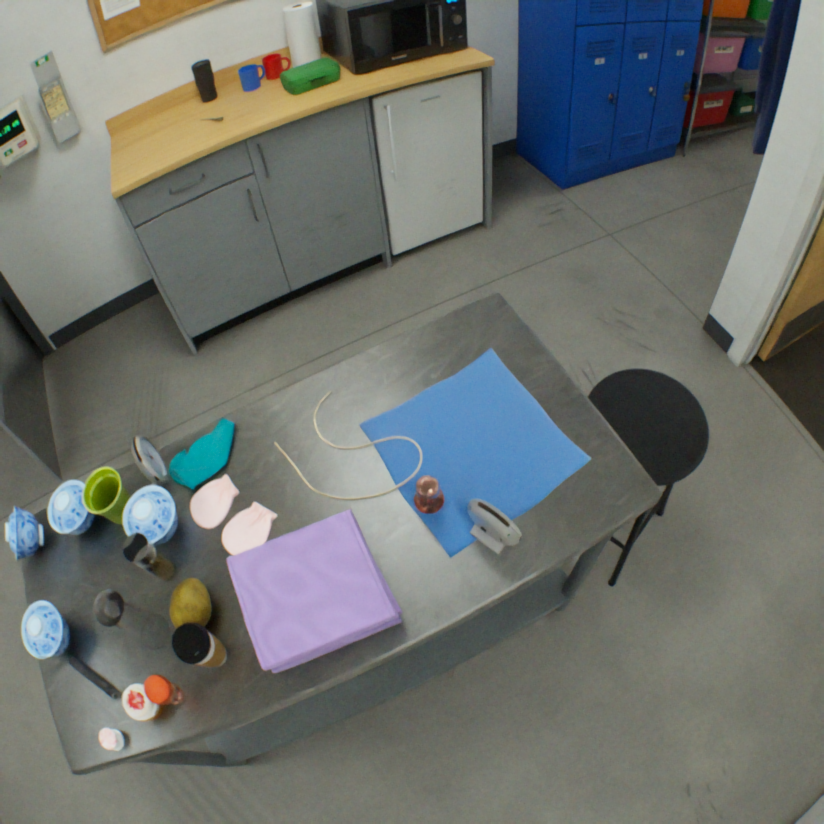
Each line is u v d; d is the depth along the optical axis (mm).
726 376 2100
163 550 912
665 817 1205
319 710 1319
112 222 2162
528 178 2907
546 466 974
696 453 1242
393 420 1045
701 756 1305
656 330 2252
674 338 2224
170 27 1665
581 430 1012
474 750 1404
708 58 2560
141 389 2229
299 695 769
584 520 912
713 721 1366
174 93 1881
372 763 1391
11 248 1914
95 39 1516
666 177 2910
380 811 1299
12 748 1296
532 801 1295
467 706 1486
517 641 1594
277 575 820
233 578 822
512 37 2453
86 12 1405
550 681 1512
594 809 1257
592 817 1242
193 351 2291
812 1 1000
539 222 2679
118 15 1489
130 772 1324
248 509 947
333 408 1069
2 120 1414
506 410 1044
